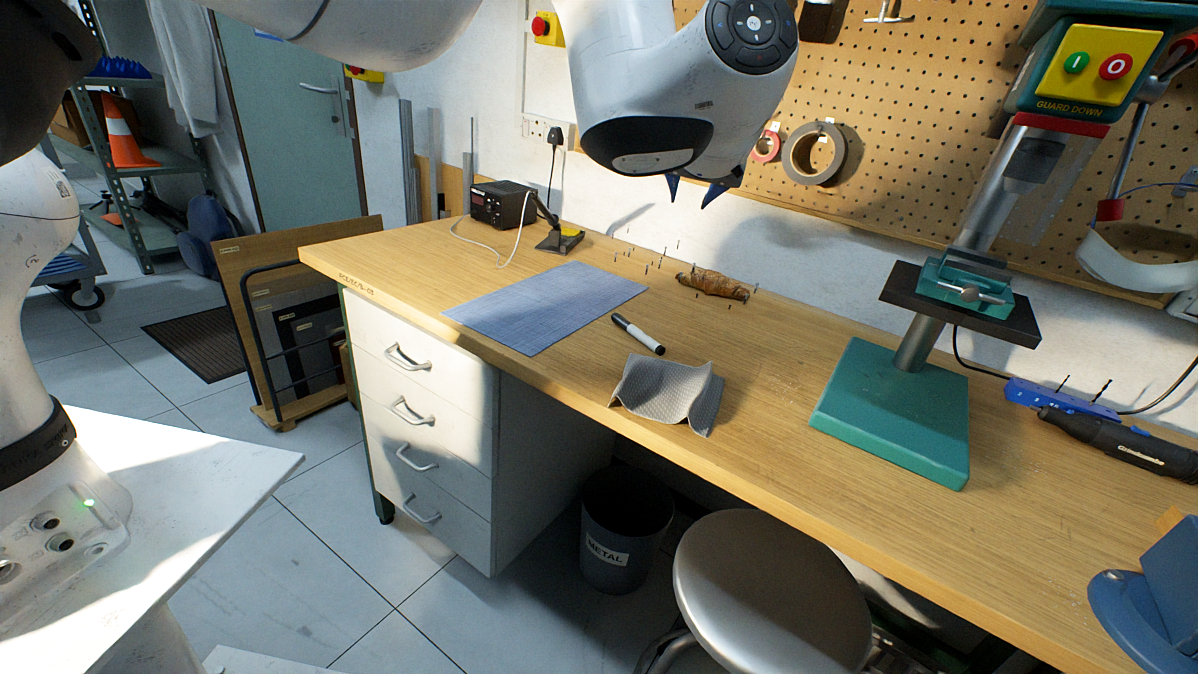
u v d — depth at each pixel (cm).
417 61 25.4
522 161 142.3
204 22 204.1
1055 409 78.0
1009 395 85.7
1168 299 79.3
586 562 133.8
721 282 105.5
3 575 42.6
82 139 246.4
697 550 80.1
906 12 83.8
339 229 171.2
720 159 46.6
